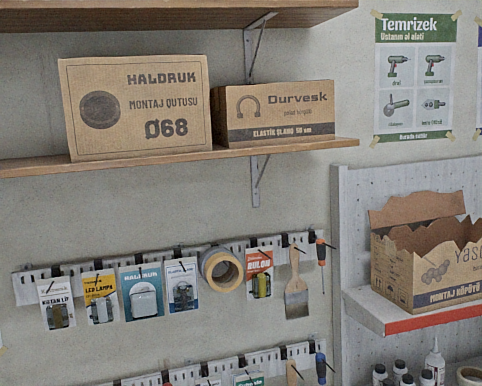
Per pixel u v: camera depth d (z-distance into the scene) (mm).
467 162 1472
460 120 1477
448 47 1416
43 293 1118
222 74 1242
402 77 1391
